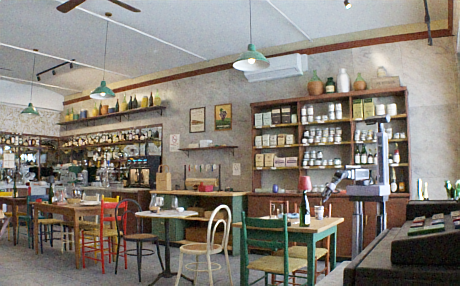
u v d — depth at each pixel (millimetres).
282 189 5056
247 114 5729
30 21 4494
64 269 3984
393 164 4211
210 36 5425
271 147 5168
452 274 351
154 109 6796
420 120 4279
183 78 6515
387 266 406
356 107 4532
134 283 3605
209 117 6139
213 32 5279
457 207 544
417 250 398
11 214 5530
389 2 4034
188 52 5753
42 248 4720
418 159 4272
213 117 6092
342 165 4580
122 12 4486
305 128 5152
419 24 4299
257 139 5326
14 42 5192
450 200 630
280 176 5340
